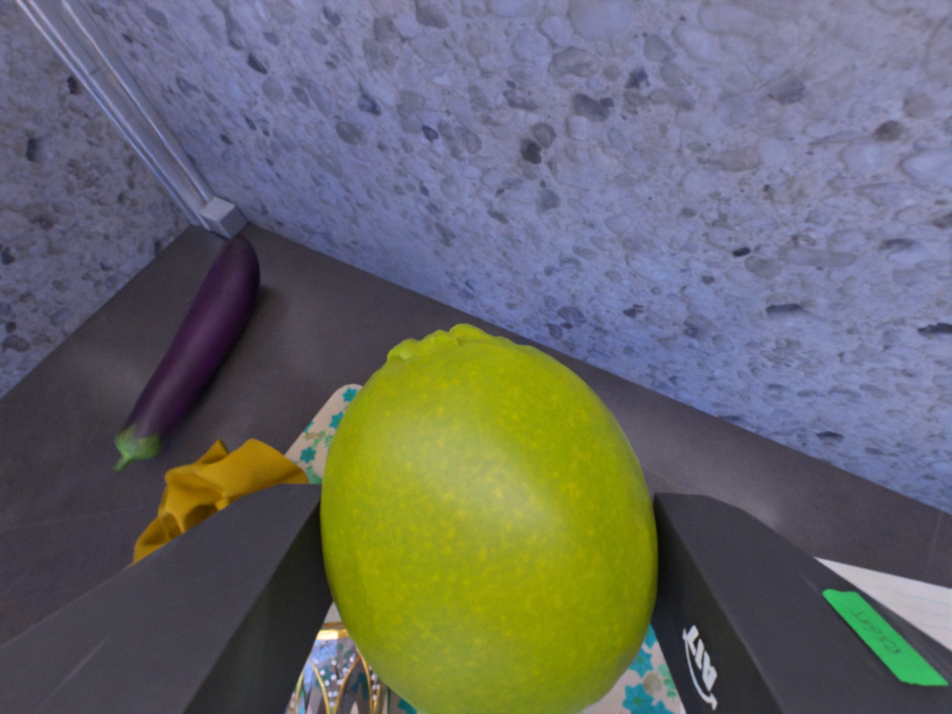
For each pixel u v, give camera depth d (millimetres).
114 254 473
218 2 287
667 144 220
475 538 66
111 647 59
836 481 346
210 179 487
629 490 78
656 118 213
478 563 66
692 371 346
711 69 187
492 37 220
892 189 189
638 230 268
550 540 67
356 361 427
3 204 384
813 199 207
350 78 283
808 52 168
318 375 422
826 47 164
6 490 390
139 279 495
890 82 163
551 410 76
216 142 421
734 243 244
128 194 463
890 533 327
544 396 78
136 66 387
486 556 66
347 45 265
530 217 302
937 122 166
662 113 209
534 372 82
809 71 172
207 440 399
